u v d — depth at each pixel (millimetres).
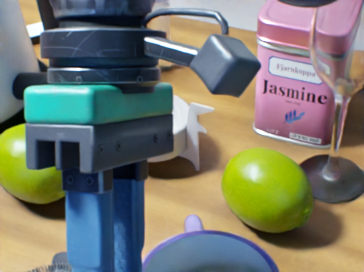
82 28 294
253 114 635
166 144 339
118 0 293
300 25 532
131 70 295
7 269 497
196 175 571
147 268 376
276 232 502
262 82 576
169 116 341
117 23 297
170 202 547
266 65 563
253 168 487
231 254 397
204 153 593
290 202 480
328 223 525
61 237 520
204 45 274
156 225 527
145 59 301
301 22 537
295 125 588
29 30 745
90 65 292
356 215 531
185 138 558
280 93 574
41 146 292
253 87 669
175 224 528
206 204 544
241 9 749
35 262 501
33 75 571
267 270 376
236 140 606
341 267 491
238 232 520
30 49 604
